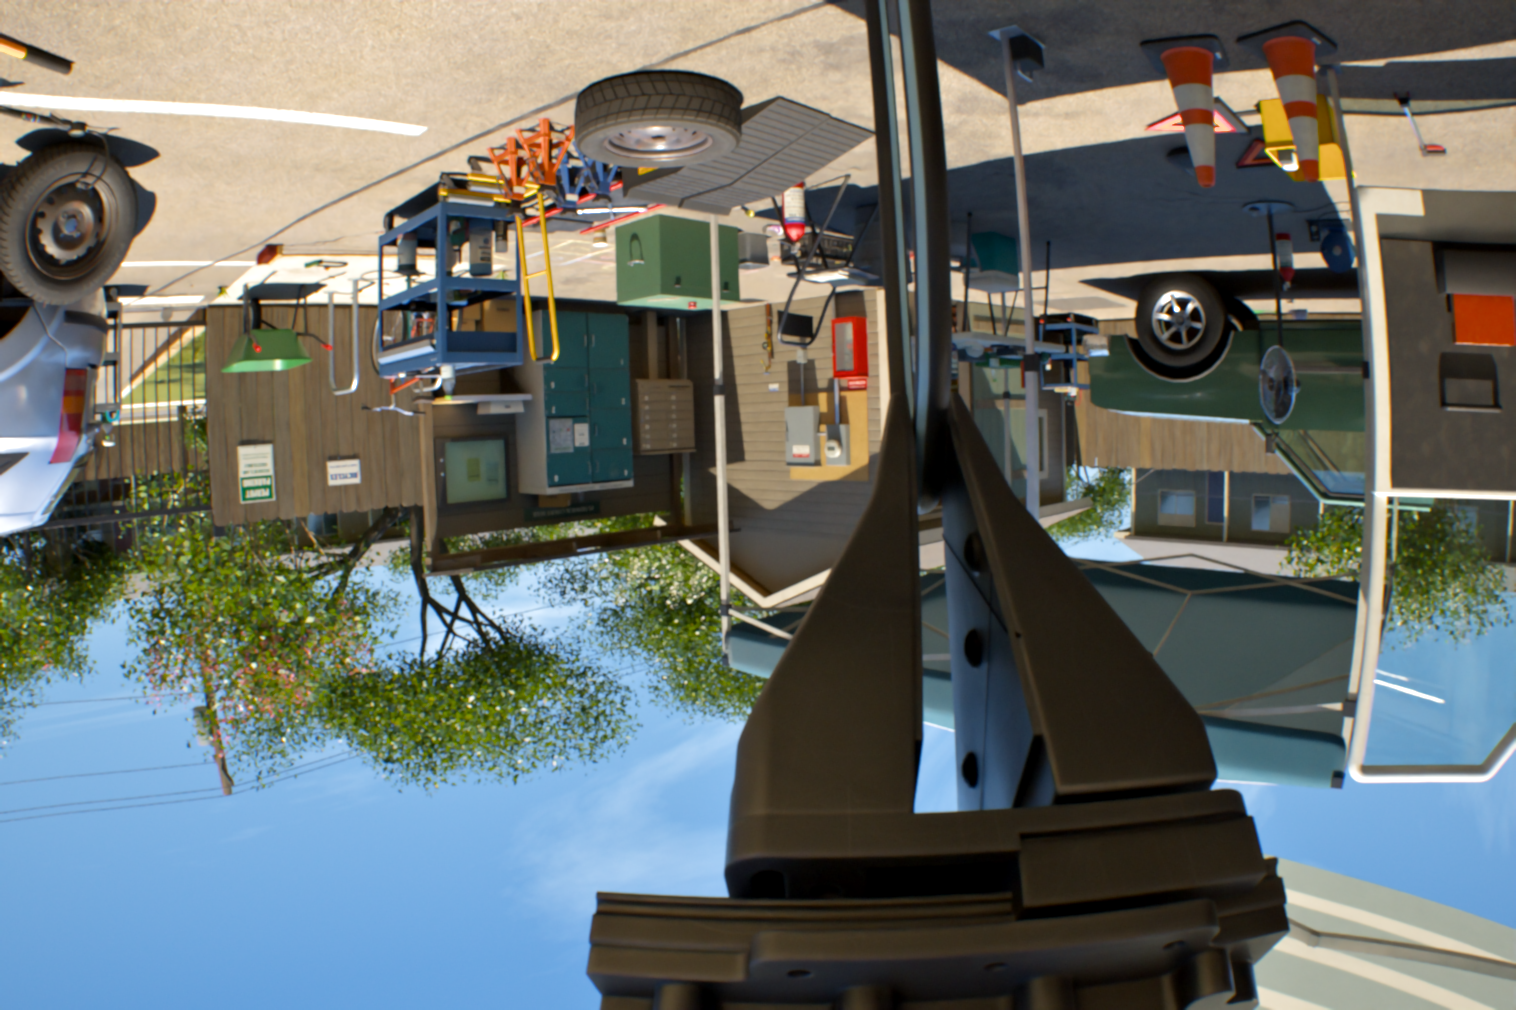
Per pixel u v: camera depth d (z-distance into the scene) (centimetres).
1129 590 580.6
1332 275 577.5
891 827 8.8
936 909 8.8
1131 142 326.0
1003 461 902.0
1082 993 8.4
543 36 231.2
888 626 10.9
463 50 234.3
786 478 876.3
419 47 227.1
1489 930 145.9
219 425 629.2
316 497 694.1
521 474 817.3
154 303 570.9
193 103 231.4
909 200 450.2
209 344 617.3
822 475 840.9
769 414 884.7
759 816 9.1
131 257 417.5
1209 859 8.0
